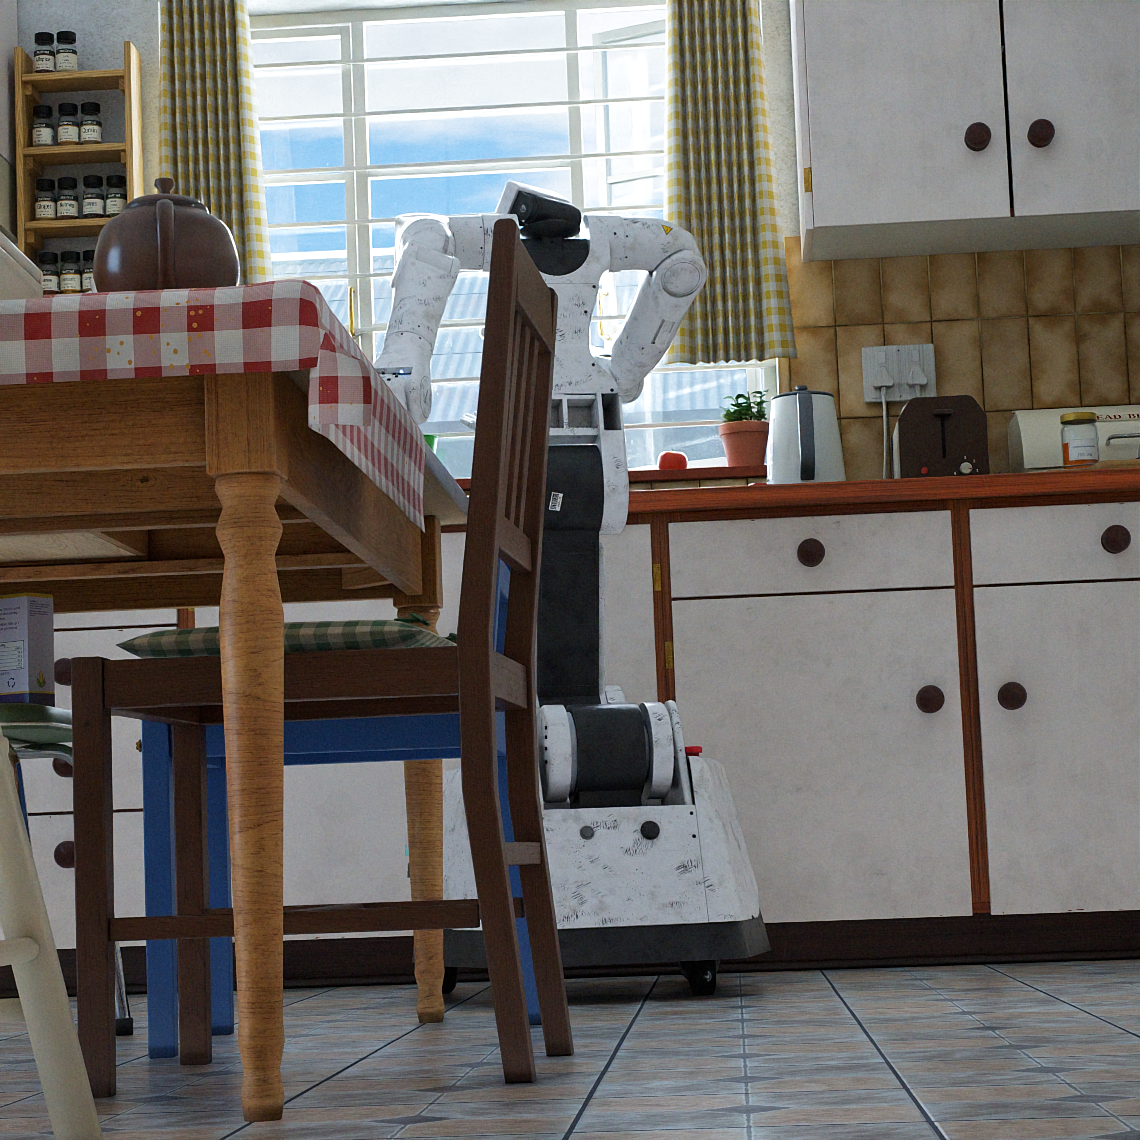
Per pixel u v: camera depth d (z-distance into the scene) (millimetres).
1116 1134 2009
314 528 3355
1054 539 4830
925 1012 3517
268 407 2413
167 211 2438
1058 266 5459
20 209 5505
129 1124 2384
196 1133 2278
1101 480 4806
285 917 2693
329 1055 3141
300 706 3090
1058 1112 2184
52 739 3628
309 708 3088
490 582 2712
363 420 2318
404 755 3612
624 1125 2206
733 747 4826
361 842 4849
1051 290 5454
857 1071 2645
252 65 5544
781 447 5164
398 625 2753
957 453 5065
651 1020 3561
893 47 5202
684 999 4032
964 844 4781
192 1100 2604
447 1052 3115
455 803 4226
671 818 4086
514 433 2900
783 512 4884
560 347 4493
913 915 4773
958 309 5462
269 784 2389
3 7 5539
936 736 4805
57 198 5538
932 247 5407
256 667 2394
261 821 2383
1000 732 4799
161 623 4916
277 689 2405
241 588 2403
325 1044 3335
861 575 4845
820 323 5477
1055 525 4833
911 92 5190
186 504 2855
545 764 4127
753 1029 3311
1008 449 5424
